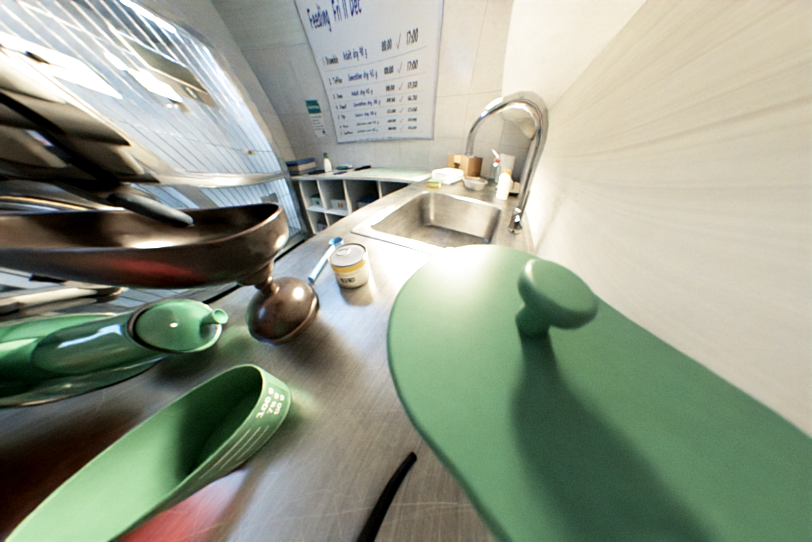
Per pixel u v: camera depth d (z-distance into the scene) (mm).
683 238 117
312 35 1149
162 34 1100
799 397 81
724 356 92
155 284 123
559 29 345
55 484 154
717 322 96
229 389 160
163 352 178
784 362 84
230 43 1444
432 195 807
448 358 62
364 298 311
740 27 168
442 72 948
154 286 125
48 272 111
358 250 326
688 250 113
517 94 309
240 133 1385
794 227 95
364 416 174
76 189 139
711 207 115
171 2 1293
